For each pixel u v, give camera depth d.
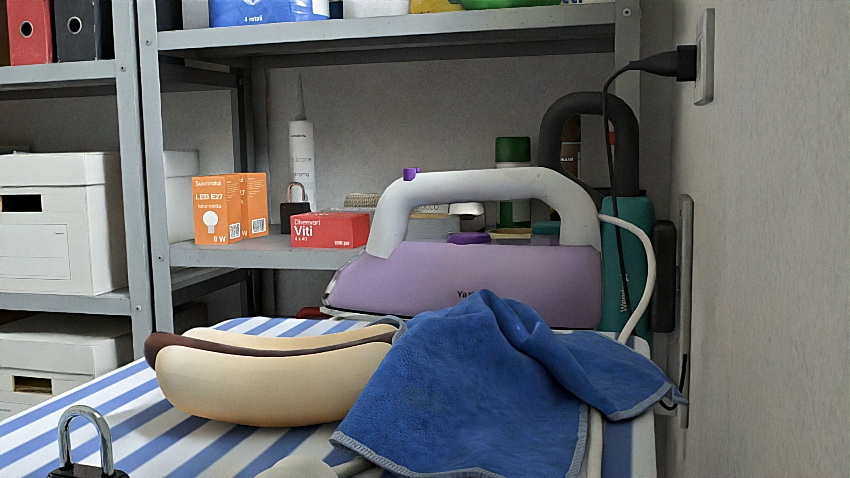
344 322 0.673
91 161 1.385
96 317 1.632
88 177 1.378
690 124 0.957
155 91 1.306
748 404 0.442
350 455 0.386
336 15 1.467
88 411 0.278
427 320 0.422
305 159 1.562
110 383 0.510
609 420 0.420
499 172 0.730
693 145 0.904
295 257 1.279
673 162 1.392
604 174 1.534
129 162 1.335
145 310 1.363
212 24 1.358
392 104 1.628
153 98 1.308
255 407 0.407
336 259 1.260
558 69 1.532
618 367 0.475
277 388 0.404
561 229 0.722
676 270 0.932
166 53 1.374
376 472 0.365
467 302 0.452
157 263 1.345
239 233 1.421
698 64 0.730
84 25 1.346
